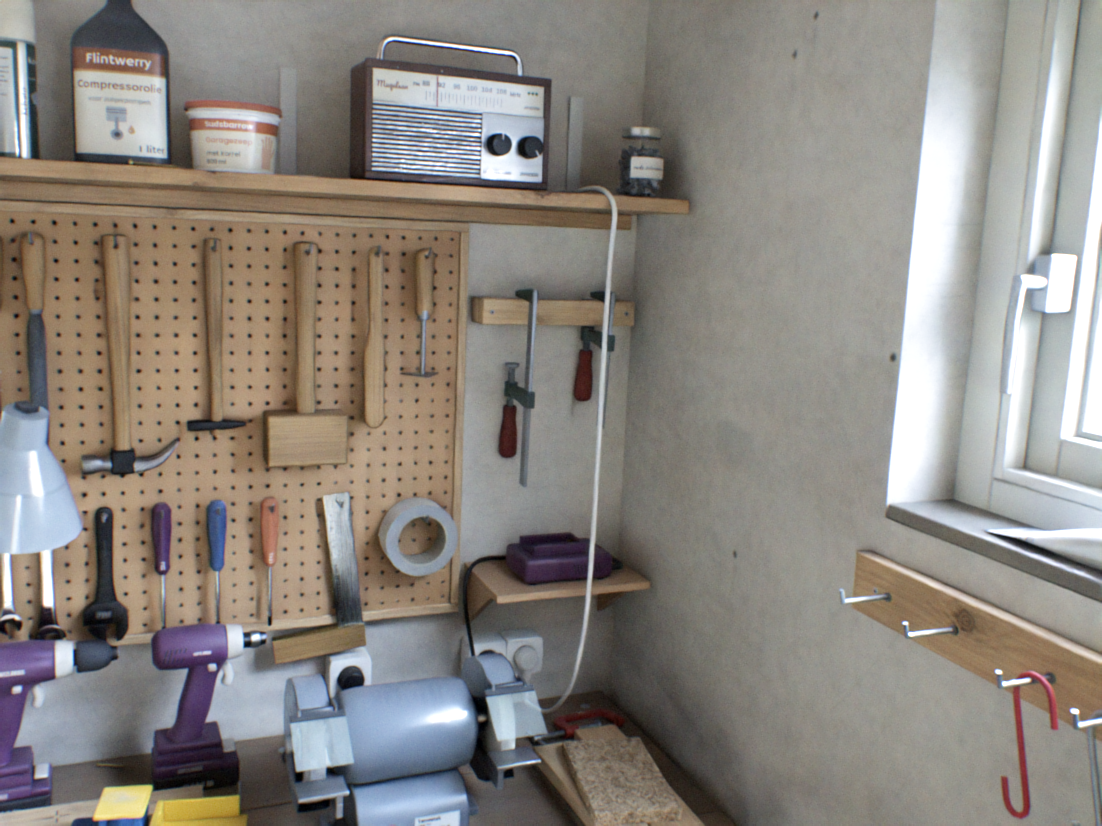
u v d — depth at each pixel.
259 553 1.548
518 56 1.476
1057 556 0.976
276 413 1.485
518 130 1.453
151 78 1.289
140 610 1.497
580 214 1.653
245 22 1.438
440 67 1.390
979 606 1.010
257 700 1.612
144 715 1.549
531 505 1.733
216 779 1.462
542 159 1.476
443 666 1.723
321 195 1.400
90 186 1.380
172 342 1.451
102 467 1.417
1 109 1.239
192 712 1.452
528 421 1.590
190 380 1.468
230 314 1.474
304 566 1.578
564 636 1.801
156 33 1.296
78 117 1.277
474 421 1.669
